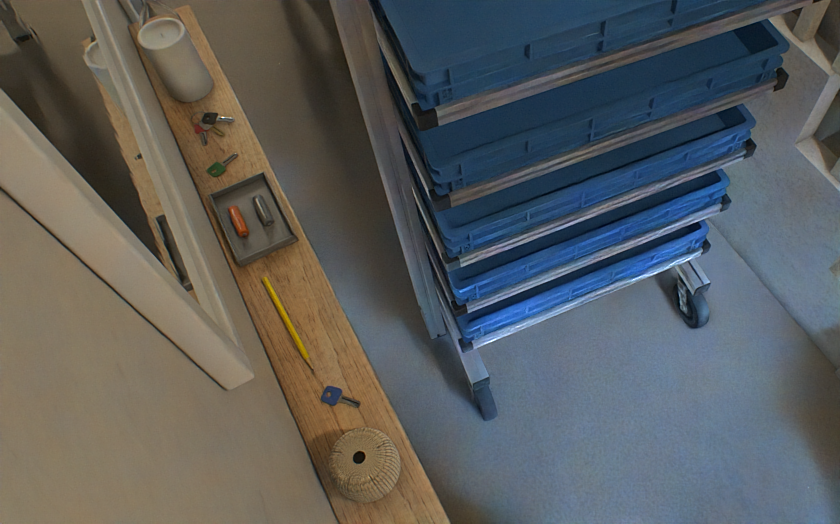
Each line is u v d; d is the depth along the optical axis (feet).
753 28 3.758
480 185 3.316
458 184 3.283
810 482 5.337
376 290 6.106
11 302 0.920
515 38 2.721
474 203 4.008
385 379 5.685
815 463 5.413
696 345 5.906
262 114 7.125
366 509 2.638
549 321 5.990
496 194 4.045
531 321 4.939
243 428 1.871
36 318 0.969
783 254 5.767
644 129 3.535
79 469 0.876
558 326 5.968
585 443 5.451
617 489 5.276
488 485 5.269
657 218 4.581
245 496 1.560
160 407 1.295
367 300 6.053
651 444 5.460
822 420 5.593
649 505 5.221
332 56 7.578
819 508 5.239
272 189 3.334
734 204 6.077
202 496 1.279
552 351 5.847
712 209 4.731
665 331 5.967
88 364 1.067
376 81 3.261
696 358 5.845
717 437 5.501
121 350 1.241
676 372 5.776
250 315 3.057
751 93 3.706
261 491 1.724
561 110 3.600
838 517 5.208
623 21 2.910
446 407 5.575
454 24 3.052
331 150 6.903
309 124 7.071
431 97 2.781
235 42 7.654
